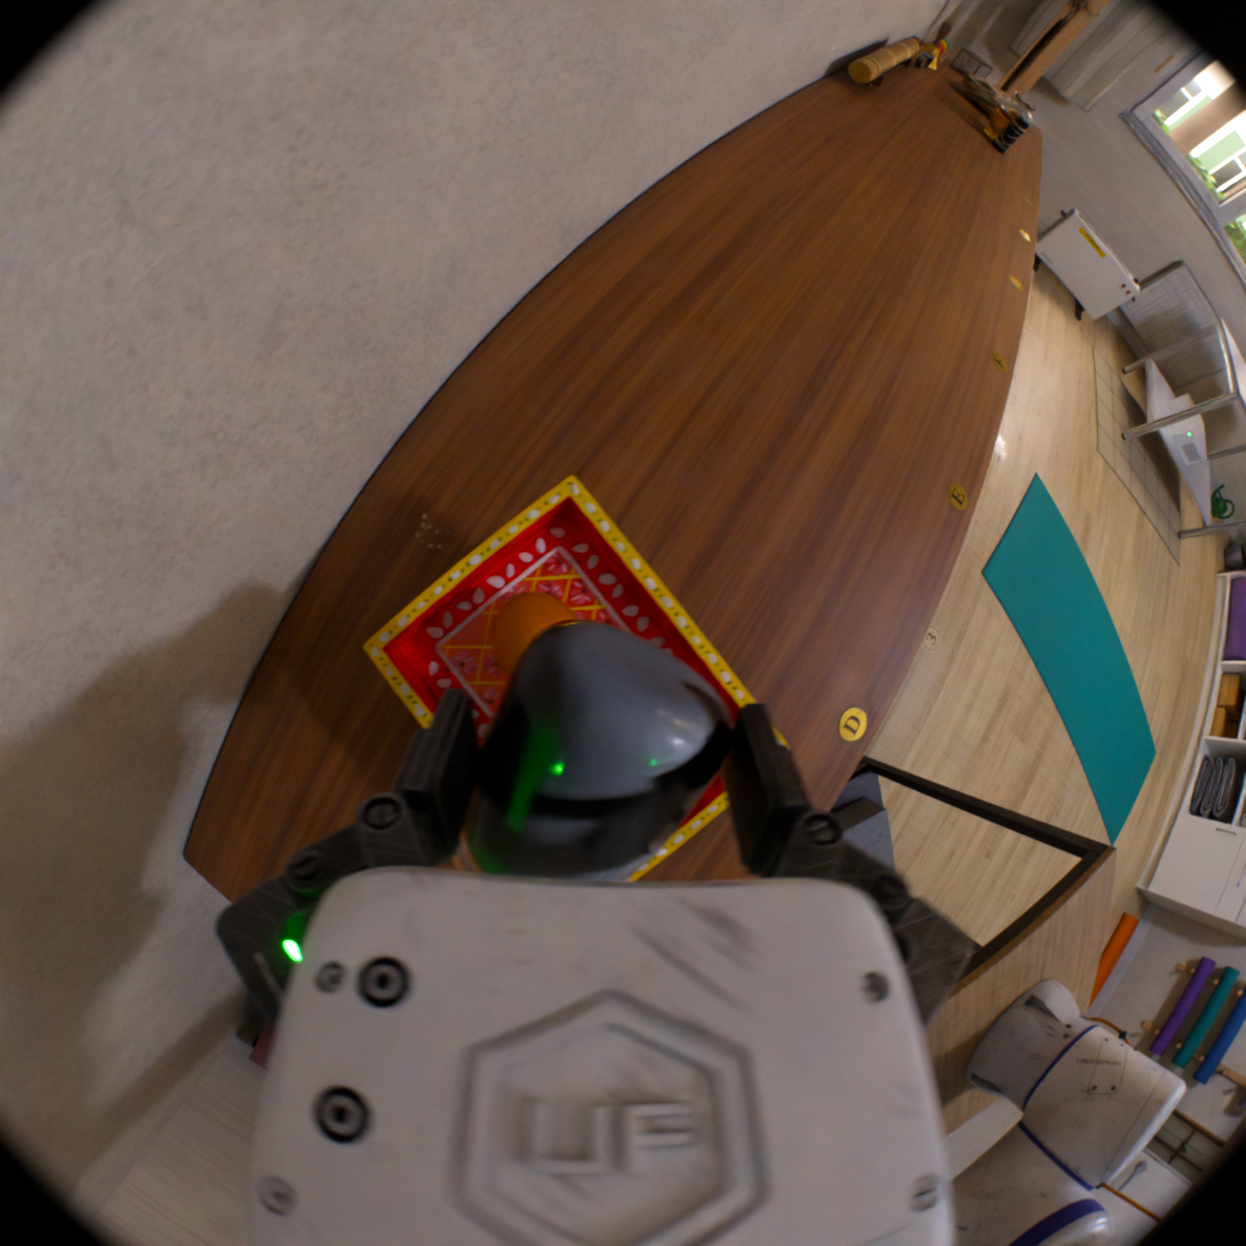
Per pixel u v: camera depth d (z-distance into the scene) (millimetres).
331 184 136
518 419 364
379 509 349
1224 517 1588
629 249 382
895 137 449
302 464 263
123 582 161
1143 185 779
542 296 371
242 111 72
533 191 263
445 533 355
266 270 143
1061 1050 269
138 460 139
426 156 166
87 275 67
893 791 1243
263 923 68
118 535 146
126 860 225
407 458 353
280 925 69
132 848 231
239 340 157
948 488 409
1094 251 1151
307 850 83
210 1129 450
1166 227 848
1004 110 412
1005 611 1315
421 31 94
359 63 90
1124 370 1536
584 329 373
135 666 192
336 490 319
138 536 160
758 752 117
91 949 182
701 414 381
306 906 75
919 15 429
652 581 257
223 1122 497
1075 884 403
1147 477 1518
